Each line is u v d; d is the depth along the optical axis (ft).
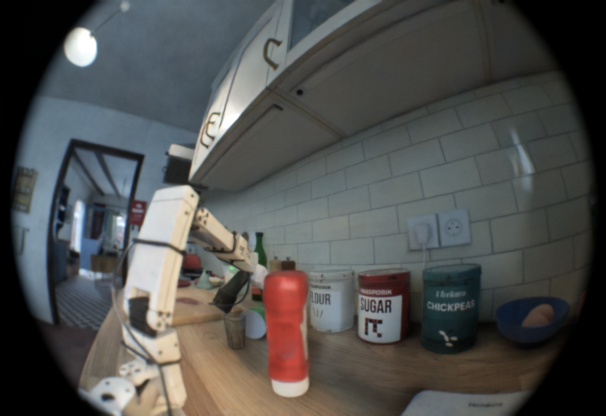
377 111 1.528
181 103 5.698
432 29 0.650
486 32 0.479
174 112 6.080
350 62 1.002
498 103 0.847
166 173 3.843
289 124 1.753
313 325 1.308
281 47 1.267
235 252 0.870
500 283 0.776
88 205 11.689
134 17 1.831
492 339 0.554
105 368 0.314
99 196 13.679
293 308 0.566
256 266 1.102
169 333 0.377
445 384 0.412
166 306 0.394
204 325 1.197
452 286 0.719
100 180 10.877
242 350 0.902
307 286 0.667
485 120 0.952
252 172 2.836
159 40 2.930
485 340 0.582
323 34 0.867
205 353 0.789
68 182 7.249
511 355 0.343
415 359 0.677
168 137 6.674
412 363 0.650
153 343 0.309
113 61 2.763
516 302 0.581
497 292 0.776
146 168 5.885
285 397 0.514
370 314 1.011
